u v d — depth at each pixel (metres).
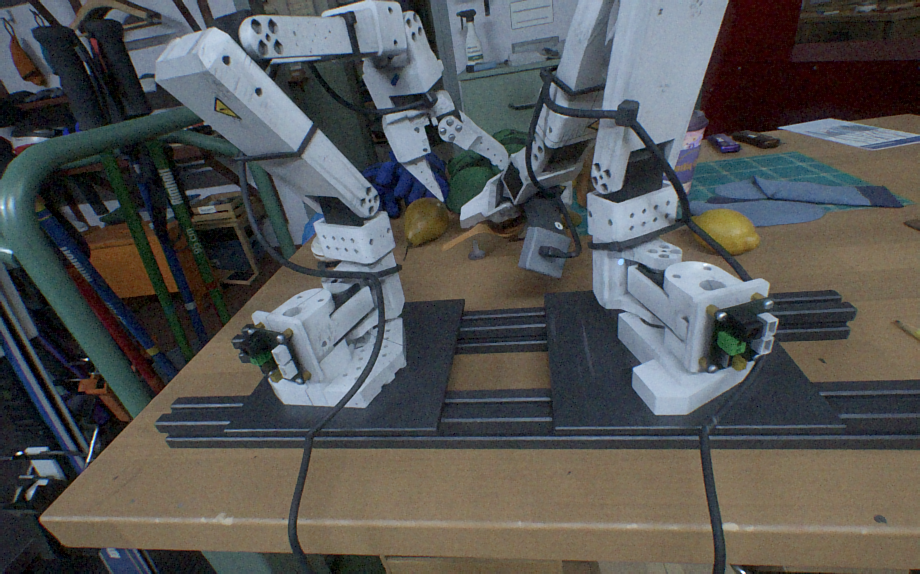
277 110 0.241
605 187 0.283
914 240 0.448
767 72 1.403
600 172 0.278
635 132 0.239
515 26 2.115
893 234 0.464
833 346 0.339
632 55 0.225
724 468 0.266
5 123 2.307
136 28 2.164
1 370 0.573
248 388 0.406
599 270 0.319
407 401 0.307
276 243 2.875
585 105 0.299
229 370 0.436
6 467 1.446
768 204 0.563
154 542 0.311
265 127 0.241
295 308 0.301
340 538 0.282
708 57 0.241
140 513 0.303
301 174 0.283
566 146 0.334
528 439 0.294
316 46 0.258
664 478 0.266
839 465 0.256
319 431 0.297
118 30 0.520
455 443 0.305
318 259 0.595
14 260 0.388
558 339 0.341
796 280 0.420
